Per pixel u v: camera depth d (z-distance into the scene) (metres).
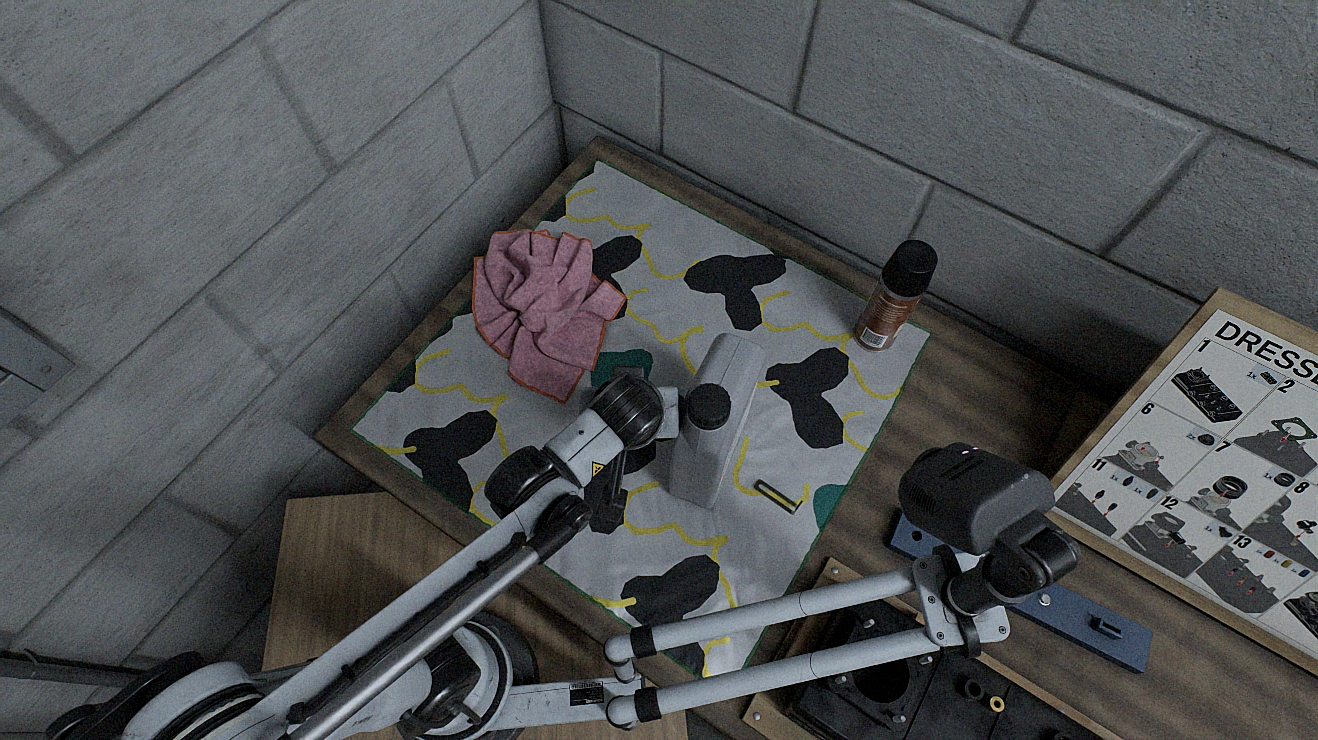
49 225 0.643
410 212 1.053
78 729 0.416
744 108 0.997
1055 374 1.010
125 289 0.735
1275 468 0.771
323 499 0.959
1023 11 0.698
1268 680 0.837
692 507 0.915
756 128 1.013
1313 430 0.741
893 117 0.870
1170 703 0.824
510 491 0.554
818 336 1.030
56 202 0.638
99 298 0.716
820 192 1.038
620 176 1.156
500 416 0.966
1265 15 0.592
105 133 0.643
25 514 0.767
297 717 0.443
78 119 0.619
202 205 0.761
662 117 1.110
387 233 1.033
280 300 0.922
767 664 0.547
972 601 0.502
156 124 0.678
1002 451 0.958
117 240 0.702
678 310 1.046
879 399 0.988
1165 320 0.872
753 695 0.820
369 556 0.927
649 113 1.117
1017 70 0.742
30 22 0.557
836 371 1.006
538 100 1.186
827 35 0.835
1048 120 0.764
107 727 0.427
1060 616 0.847
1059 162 0.793
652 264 1.081
